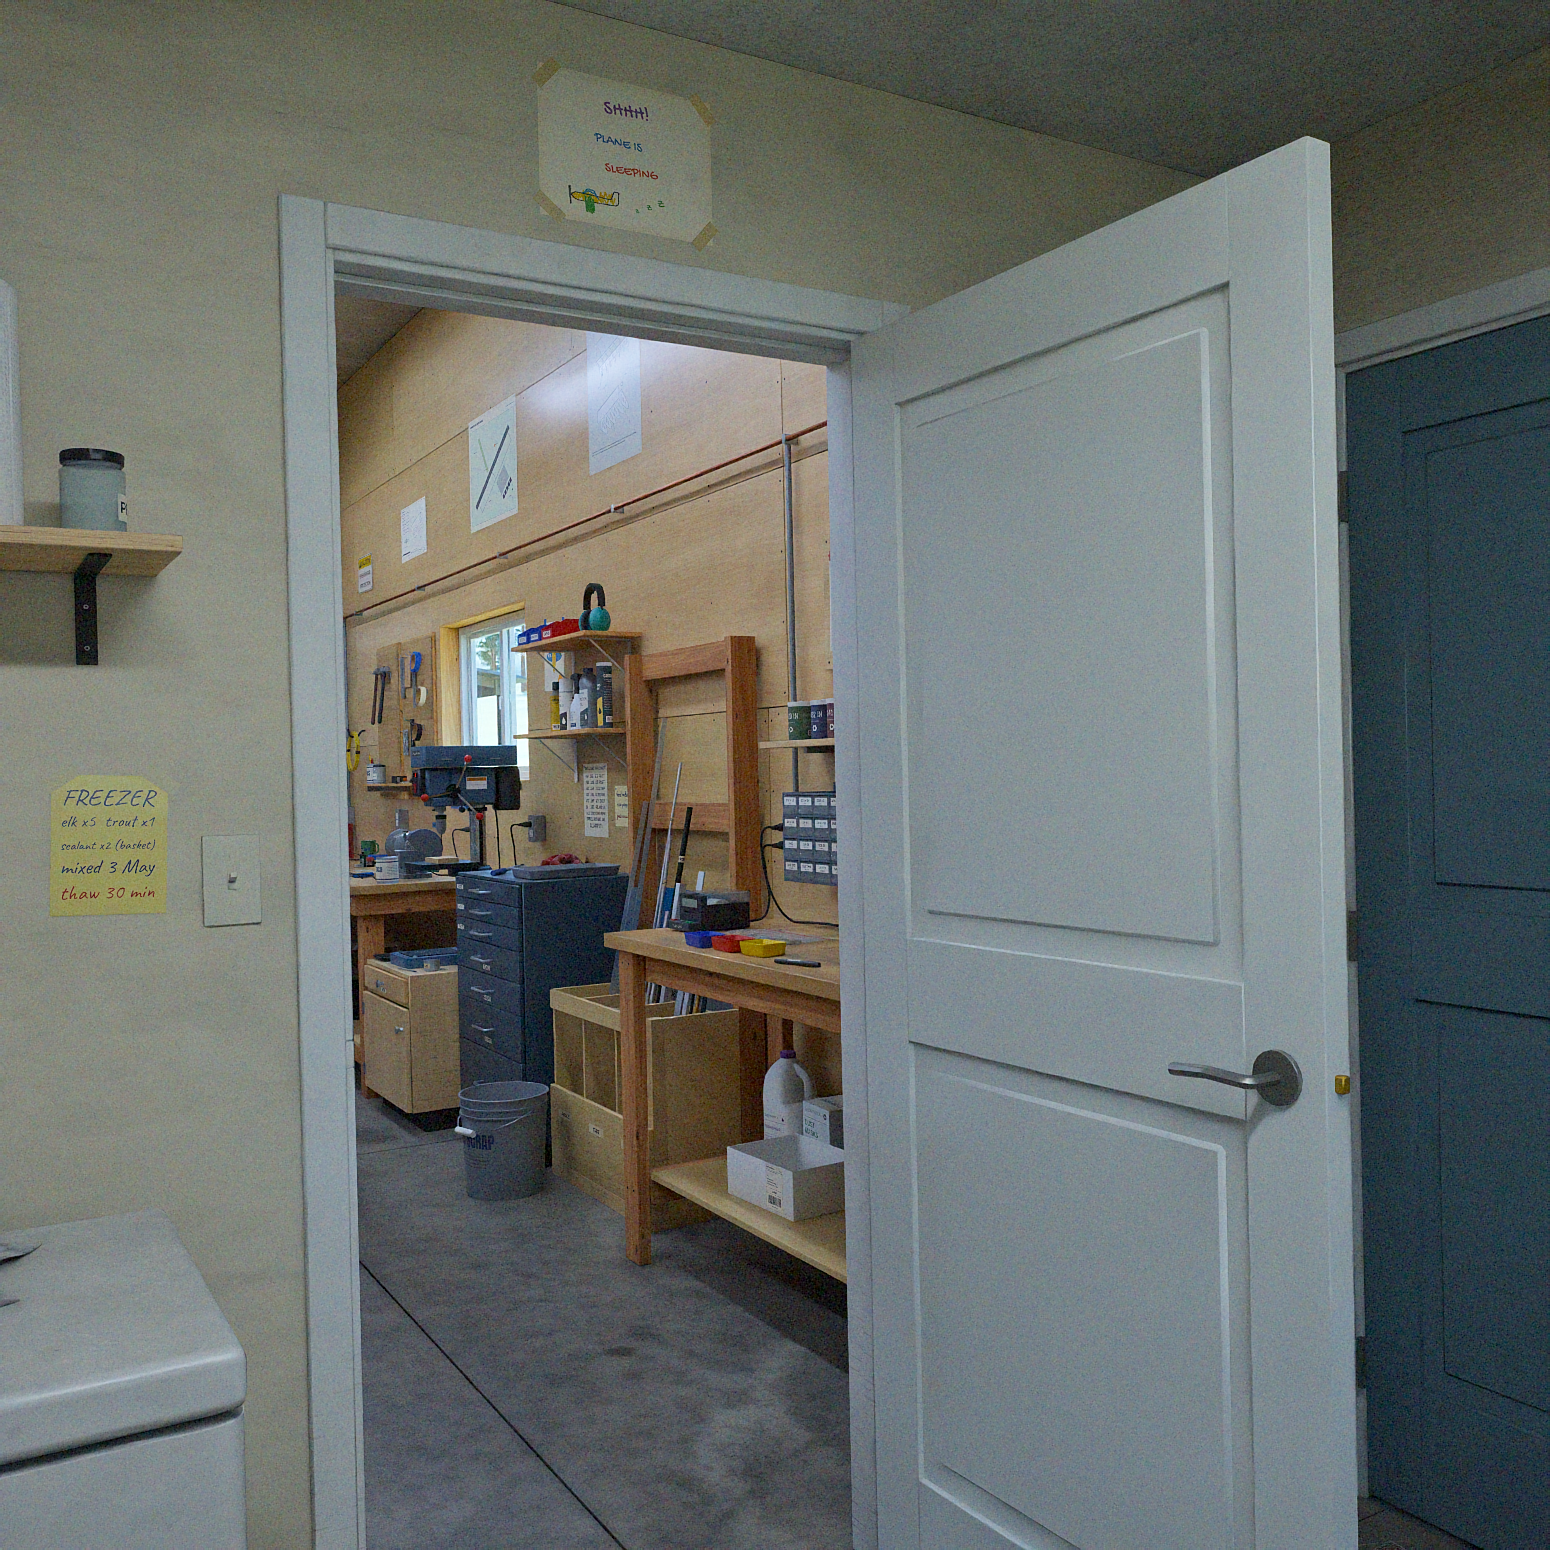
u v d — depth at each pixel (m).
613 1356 3.296
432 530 7.143
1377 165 2.502
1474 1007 2.385
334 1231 1.869
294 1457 1.856
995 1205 2.054
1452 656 2.407
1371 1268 2.566
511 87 2.017
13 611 1.697
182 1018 1.790
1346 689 2.582
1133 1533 1.844
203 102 1.809
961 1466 2.132
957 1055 2.129
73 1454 1.197
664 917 4.630
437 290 2.008
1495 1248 2.366
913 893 2.208
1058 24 2.145
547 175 2.042
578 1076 4.860
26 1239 1.563
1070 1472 1.938
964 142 2.427
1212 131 2.523
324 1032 1.864
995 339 2.006
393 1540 2.523
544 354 5.821
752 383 4.383
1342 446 2.577
